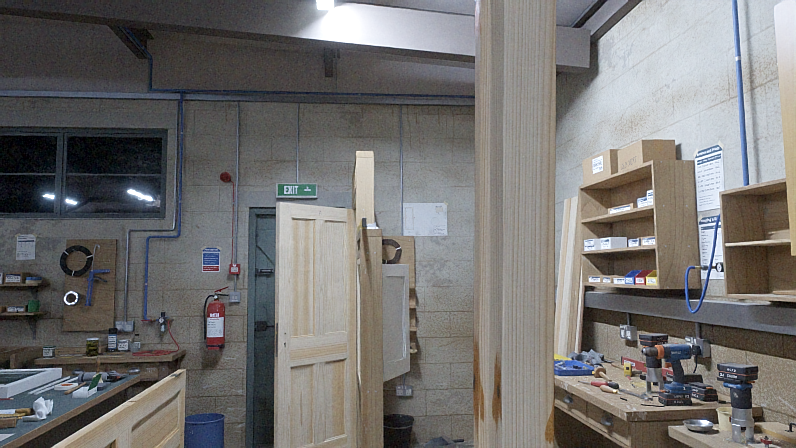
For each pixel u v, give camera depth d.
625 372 3.223
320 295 4.509
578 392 2.913
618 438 2.618
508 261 0.639
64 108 5.114
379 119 5.403
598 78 4.063
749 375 2.140
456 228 5.383
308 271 4.459
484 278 0.694
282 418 4.173
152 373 4.615
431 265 5.327
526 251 0.641
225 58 5.304
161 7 3.721
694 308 2.803
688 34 3.021
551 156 0.642
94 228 5.047
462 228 5.389
